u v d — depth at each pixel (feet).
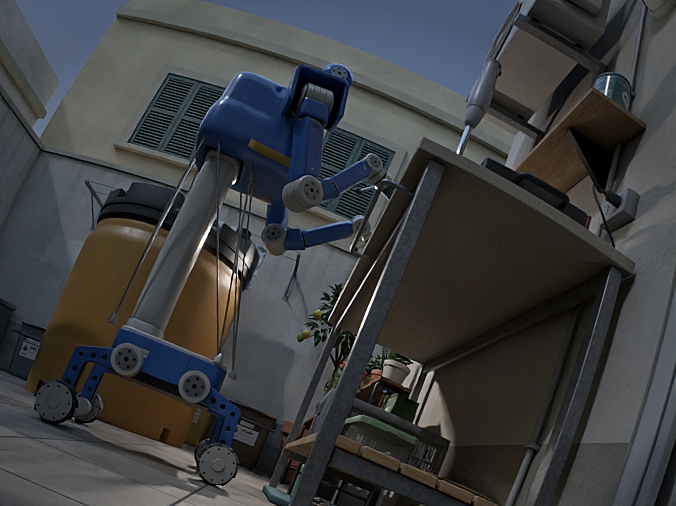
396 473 2.861
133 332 4.253
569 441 2.898
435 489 2.930
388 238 3.775
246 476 7.978
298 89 3.972
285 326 12.259
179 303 7.072
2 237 11.358
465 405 5.339
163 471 3.935
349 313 6.226
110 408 7.008
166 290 4.387
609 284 2.800
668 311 2.410
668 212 2.528
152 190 6.588
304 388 12.478
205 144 4.146
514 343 4.552
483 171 2.621
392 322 5.910
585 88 4.362
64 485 1.954
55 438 3.207
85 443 3.628
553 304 3.571
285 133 4.103
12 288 11.570
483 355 5.300
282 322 12.242
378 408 4.471
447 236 3.474
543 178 4.234
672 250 2.434
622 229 3.075
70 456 2.738
